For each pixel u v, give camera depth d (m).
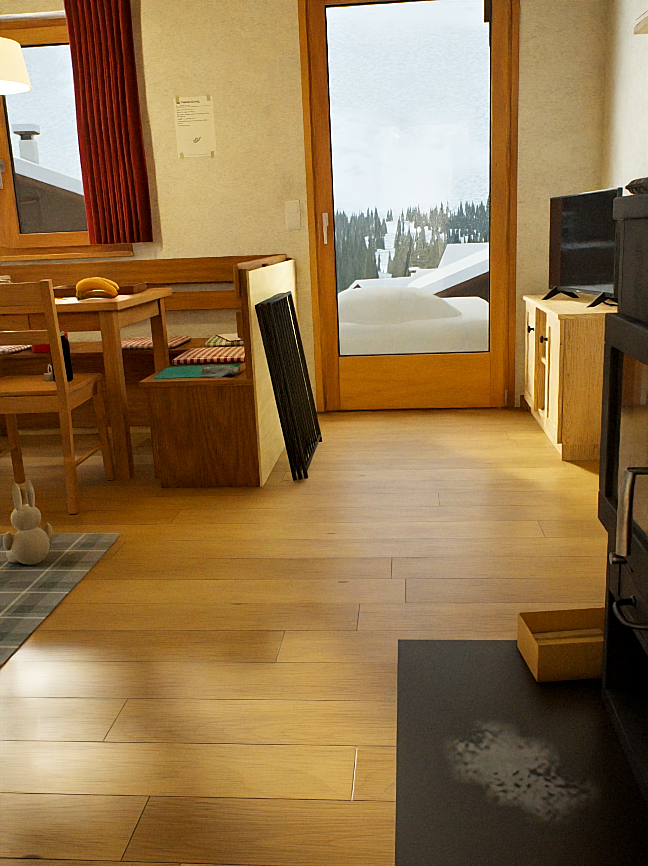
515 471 3.368
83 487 3.407
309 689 1.823
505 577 2.359
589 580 2.315
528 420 4.234
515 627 2.063
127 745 1.649
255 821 1.419
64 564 2.581
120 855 1.354
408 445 3.846
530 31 4.086
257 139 4.324
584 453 3.481
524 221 4.309
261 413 3.311
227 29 4.205
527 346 4.303
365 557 2.547
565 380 3.412
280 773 1.543
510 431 4.025
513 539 2.641
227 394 3.227
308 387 3.885
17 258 4.561
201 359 3.633
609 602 1.659
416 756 1.572
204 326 4.593
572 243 3.764
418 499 3.072
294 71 4.227
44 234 4.656
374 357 4.534
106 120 4.289
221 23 4.201
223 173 4.382
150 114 4.340
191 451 3.298
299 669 1.909
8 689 1.877
